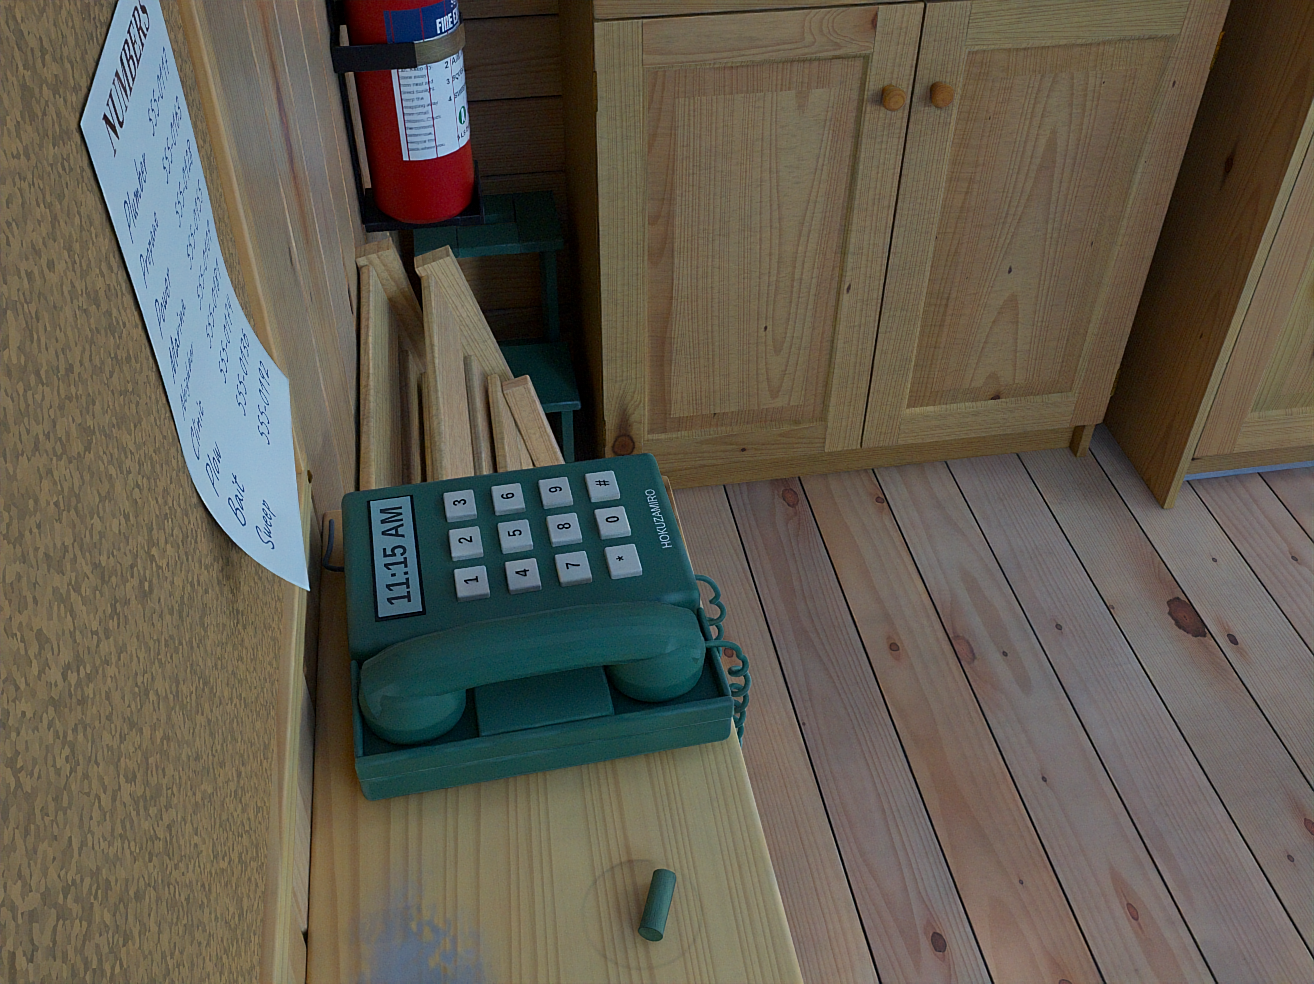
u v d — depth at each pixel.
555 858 0.603
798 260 1.898
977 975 1.566
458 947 0.569
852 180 1.827
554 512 0.717
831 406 2.096
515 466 1.226
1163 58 1.787
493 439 1.252
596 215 1.814
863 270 1.928
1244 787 1.775
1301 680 1.919
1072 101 1.800
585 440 2.328
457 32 1.229
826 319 1.986
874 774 1.786
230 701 0.433
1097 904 1.639
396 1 1.175
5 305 0.263
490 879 0.594
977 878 1.666
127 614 0.325
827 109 1.744
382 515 0.712
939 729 1.846
